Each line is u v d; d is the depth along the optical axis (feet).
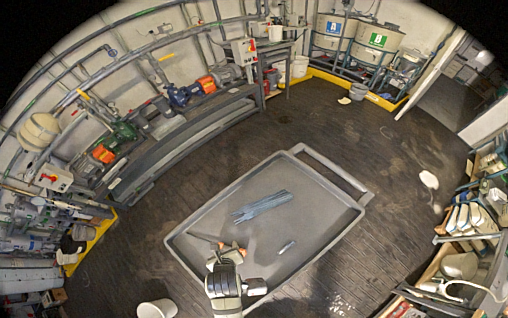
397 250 4.246
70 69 1.390
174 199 5.065
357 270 4.185
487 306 1.357
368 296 3.933
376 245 4.343
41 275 3.190
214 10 2.190
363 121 5.653
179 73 3.984
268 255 1.972
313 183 2.200
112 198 5.268
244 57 3.108
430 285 3.134
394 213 4.568
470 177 4.663
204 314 4.019
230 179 5.139
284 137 5.508
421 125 5.604
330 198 2.130
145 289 4.262
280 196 2.098
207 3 1.830
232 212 2.116
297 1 2.627
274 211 2.120
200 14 2.156
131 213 5.026
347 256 4.319
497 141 3.004
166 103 3.741
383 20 2.781
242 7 2.362
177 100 3.747
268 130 5.638
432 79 3.259
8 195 1.880
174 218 4.884
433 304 2.276
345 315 3.821
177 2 1.351
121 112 3.807
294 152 2.228
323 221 2.052
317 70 6.303
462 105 6.370
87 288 4.242
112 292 4.218
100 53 1.683
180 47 3.045
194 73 4.342
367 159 5.132
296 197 2.157
